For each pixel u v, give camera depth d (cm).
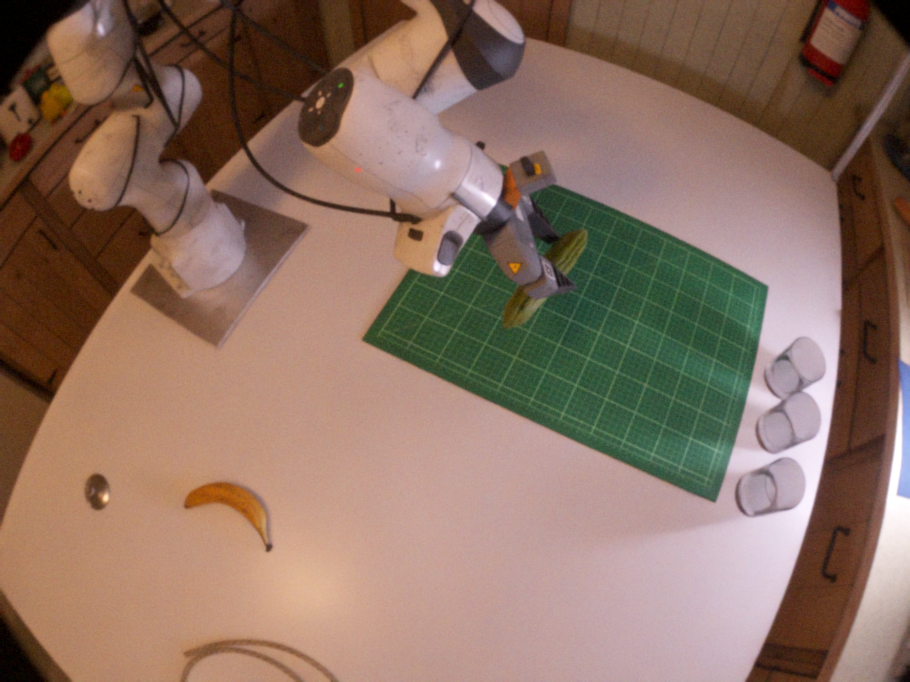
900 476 57.4
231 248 77.3
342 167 35.2
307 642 57.4
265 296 79.2
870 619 47.8
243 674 54.1
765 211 91.6
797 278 84.6
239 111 174.7
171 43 118.7
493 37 32.6
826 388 74.8
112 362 73.3
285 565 61.9
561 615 60.3
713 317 79.5
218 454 68.0
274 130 97.0
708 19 116.0
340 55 203.8
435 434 70.6
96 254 139.1
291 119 98.6
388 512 65.9
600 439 70.5
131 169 47.7
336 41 195.4
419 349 75.6
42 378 130.6
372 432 70.5
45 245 112.7
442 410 72.1
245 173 91.4
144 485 64.9
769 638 71.2
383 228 85.1
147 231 157.2
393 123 33.2
